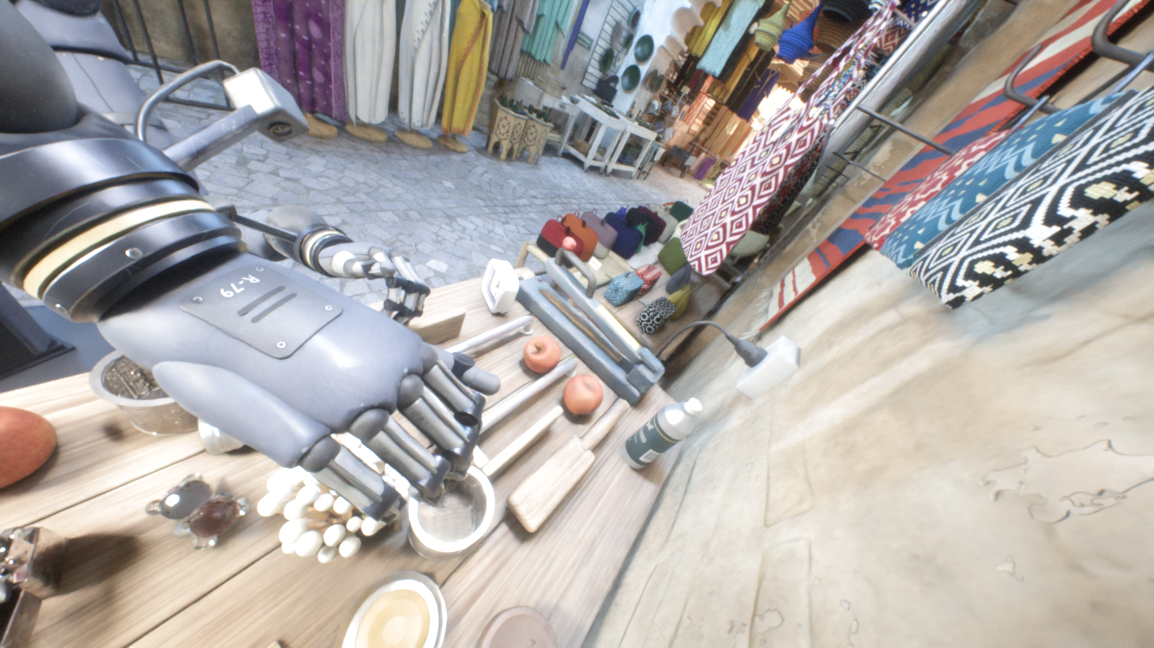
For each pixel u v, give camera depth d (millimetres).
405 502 163
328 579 277
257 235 423
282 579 266
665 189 7218
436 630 281
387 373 142
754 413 447
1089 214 129
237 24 2392
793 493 256
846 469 229
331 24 2092
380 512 141
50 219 94
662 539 391
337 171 2173
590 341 616
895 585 150
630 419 567
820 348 435
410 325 432
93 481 260
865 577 163
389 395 140
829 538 199
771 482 291
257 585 259
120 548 243
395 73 3251
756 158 900
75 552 233
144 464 279
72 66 429
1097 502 117
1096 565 105
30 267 97
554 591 341
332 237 397
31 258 95
